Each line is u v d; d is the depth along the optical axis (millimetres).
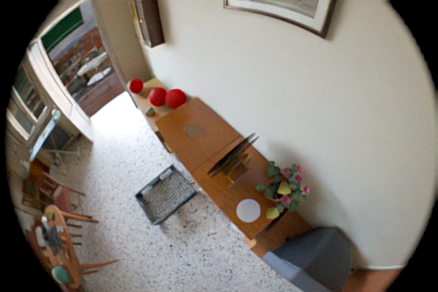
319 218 703
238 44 473
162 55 1164
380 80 153
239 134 913
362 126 271
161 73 1559
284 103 502
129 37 1404
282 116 553
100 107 2138
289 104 485
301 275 335
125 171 1514
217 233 1232
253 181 761
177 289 846
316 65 302
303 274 336
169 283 879
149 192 1411
